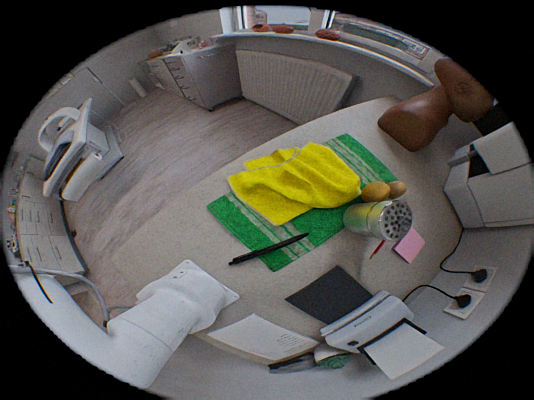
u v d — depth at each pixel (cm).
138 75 79.5
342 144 28.0
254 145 108.9
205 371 21.1
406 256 24.1
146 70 77.4
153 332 7.4
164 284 17.1
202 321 16.1
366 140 28.9
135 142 111.0
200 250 25.2
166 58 39.1
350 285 23.2
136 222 99.6
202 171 105.6
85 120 43.9
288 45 32.0
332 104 62.4
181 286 17.1
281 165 24.4
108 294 86.9
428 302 18.4
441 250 25.1
